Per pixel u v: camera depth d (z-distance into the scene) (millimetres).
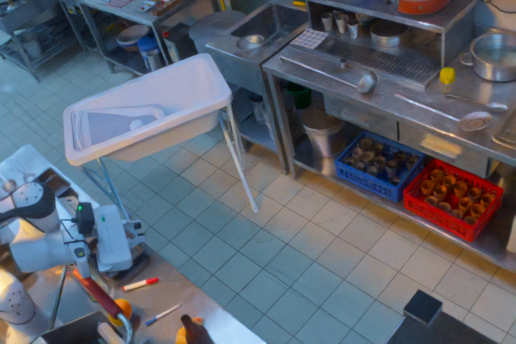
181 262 2878
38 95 4651
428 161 2754
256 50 2628
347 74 2364
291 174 3192
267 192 3126
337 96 2301
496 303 2292
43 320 1583
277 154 3098
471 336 594
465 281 2412
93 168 3668
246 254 2823
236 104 3589
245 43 2767
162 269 1777
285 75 2485
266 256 2784
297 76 2437
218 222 3036
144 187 3400
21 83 4916
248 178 3249
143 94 2716
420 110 2080
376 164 2701
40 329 1570
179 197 3259
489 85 2101
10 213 1110
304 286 2597
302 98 3242
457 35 2210
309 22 2678
